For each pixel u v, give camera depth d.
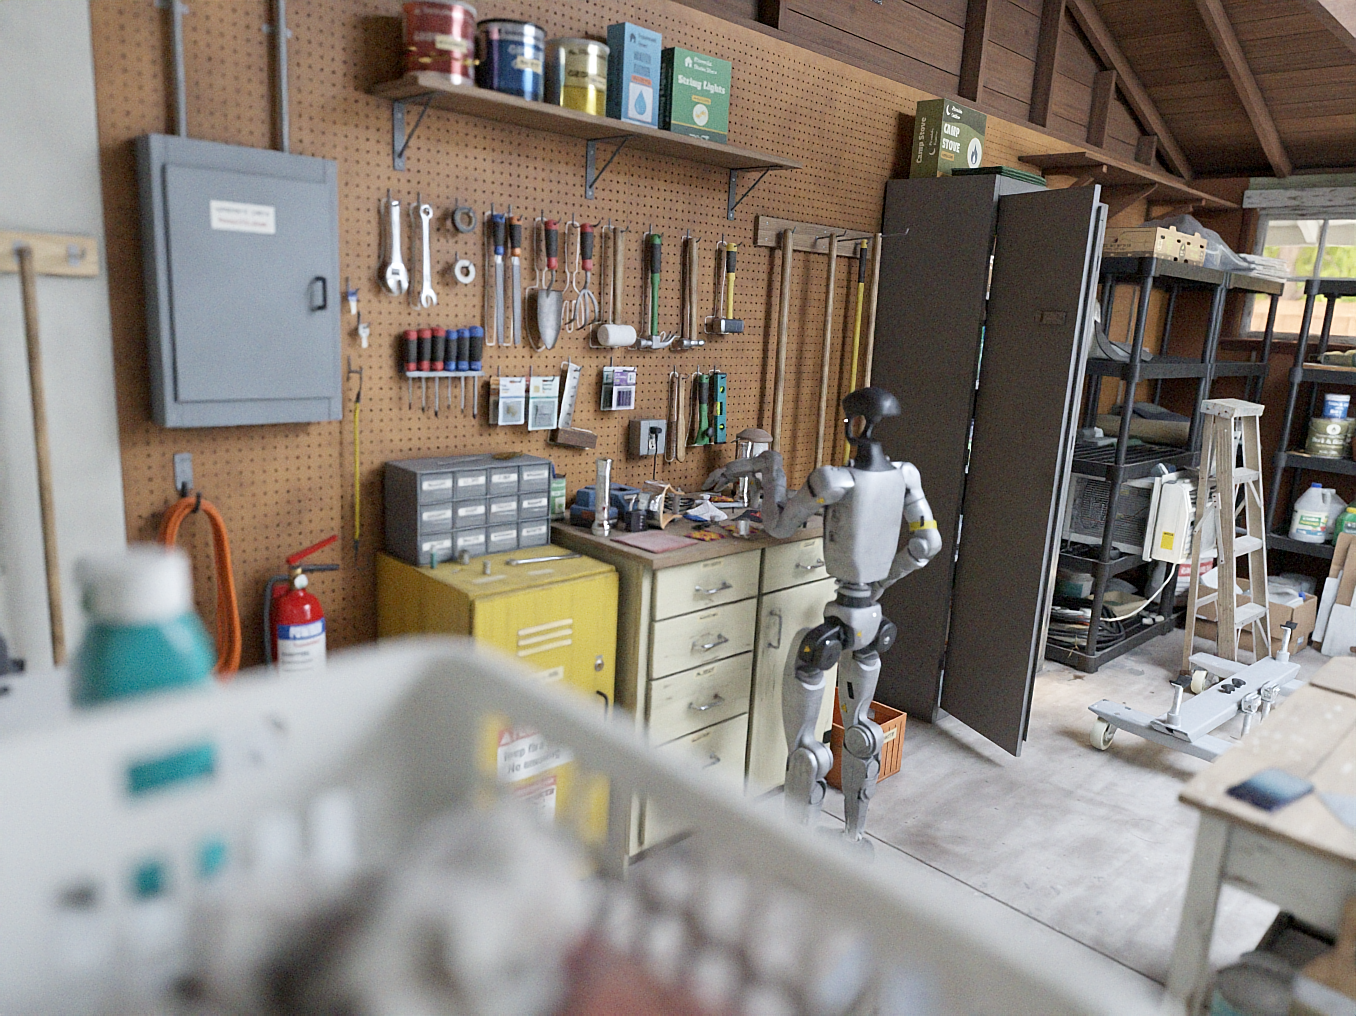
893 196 3.495
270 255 1.962
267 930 0.492
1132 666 4.372
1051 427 3.055
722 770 2.663
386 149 2.195
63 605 1.913
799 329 3.338
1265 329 5.201
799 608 2.771
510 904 0.450
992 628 3.341
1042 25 4.230
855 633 2.434
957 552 3.663
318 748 0.685
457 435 2.467
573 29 2.478
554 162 2.515
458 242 2.365
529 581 2.186
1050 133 4.306
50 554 1.811
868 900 0.479
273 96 2.005
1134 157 5.161
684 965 0.567
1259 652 4.406
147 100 1.849
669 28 2.694
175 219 1.829
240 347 1.956
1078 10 4.285
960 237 3.325
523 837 0.502
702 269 2.960
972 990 0.439
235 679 2.184
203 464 2.049
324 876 0.572
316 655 2.163
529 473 2.424
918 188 3.419
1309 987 1.383
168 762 0.819
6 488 1.809
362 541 2.338
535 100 2.232
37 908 0.570
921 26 3.646
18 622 1.864
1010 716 3.270
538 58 2.220
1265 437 5.356
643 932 0.592
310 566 2.162
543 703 0.668
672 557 2.323
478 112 2.271
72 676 1.048
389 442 2.338
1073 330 2.958
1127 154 5.095
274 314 1.990
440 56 2.053
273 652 2.141
